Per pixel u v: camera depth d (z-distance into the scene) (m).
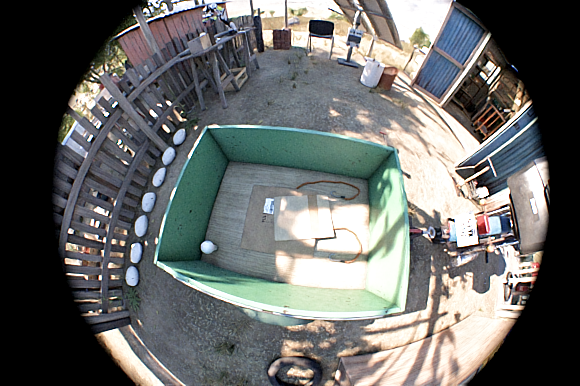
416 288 0.783
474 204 1.068
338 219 0.682
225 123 1.321
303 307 0.326
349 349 0.632
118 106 0.493
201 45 0.686
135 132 0.751
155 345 0.460
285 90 1.561
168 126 1.158
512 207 0.194
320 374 0.510
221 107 1.439
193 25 0.754
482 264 0.776
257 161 0.758
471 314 0.568
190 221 0.514
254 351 0.615
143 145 0.874
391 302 0.350
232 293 0.324
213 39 0.760
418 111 1.635
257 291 0.394
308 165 0.732
